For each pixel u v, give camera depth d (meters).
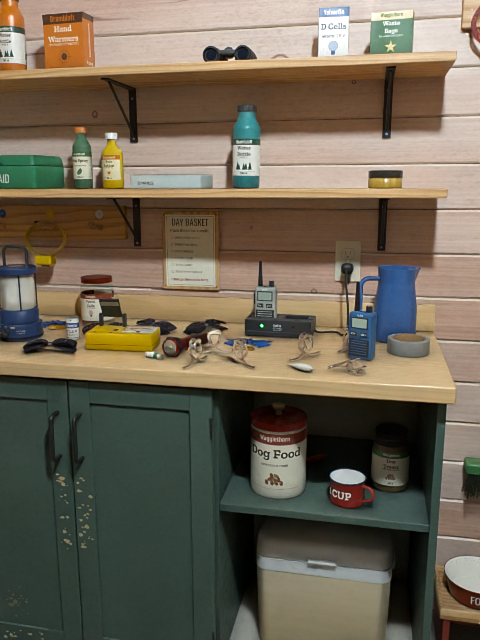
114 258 1.926
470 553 1.883
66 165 1.898
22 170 1.705
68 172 1.900
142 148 1.837
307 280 1.816
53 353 1.546
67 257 1.958
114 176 1.748
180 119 1.797
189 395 1.423
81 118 1.857
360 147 1.711
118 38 1.786
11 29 1.691
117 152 1.737
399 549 1.913
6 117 1.905
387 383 1.307
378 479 1.542
